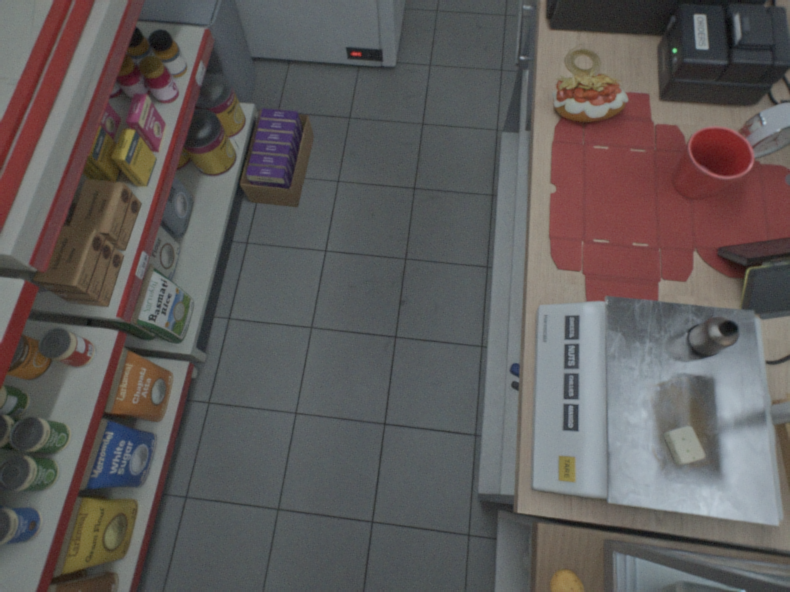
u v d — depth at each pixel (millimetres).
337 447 1749
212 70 1977
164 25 1735
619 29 1135
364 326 1886
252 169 1922
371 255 1978
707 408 790
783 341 913
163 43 1549
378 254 1979
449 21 2346
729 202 1002
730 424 781
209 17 1787
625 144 1052
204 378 1841
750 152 928
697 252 972
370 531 1661
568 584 763
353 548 1646
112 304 1415
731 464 763
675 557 588
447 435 1751
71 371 1348
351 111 2201
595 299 946
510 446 1330
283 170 1917
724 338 758
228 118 1916
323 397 1806
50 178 1104
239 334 1891
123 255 1456
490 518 1663
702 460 766
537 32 1175
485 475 1611
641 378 808
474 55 2278
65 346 1258
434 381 1812
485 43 2298
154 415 1594
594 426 800
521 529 1542
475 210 2028
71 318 1700
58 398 1326
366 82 2248
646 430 782
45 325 1392
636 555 686
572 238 988
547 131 1072
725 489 752
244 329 1896
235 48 2004
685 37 999
